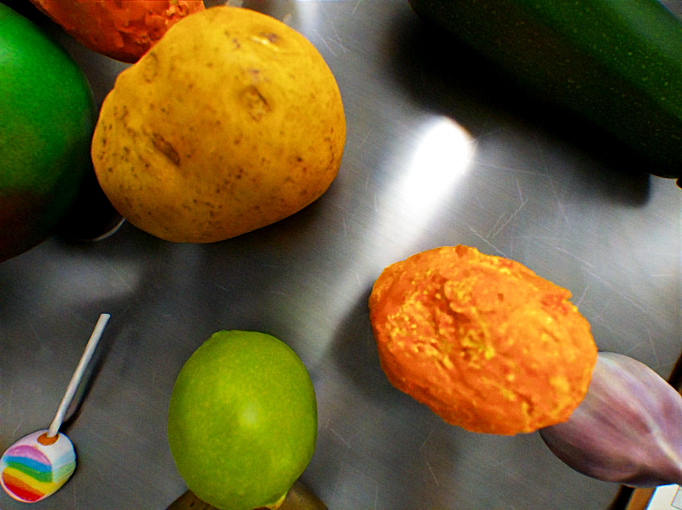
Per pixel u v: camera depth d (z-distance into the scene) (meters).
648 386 0.096
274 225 0.136
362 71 0.131
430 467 0.135
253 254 0.136
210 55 0.062
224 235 0.098
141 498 0.143
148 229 0.092
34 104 0.088
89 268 0.141
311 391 0.106
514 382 0.060
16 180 0.092
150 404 0.141
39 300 0.143
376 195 0.133
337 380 0.136
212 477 0.075
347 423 0.136
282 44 0.068
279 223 0.135
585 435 0.097
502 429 0.066
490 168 0.130
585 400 0.100
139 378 0.141
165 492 0.142
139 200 0.080
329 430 0.137
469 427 0.072
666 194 0.126
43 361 0.144
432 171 0.131
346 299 0.135
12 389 0.145
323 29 0.132
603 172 0.127
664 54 0.088
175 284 0.139
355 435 0.136
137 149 0.071
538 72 0.103
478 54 0.110
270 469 0.079
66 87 0.095
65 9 0.088
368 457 0.136
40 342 0.143
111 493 0.144
